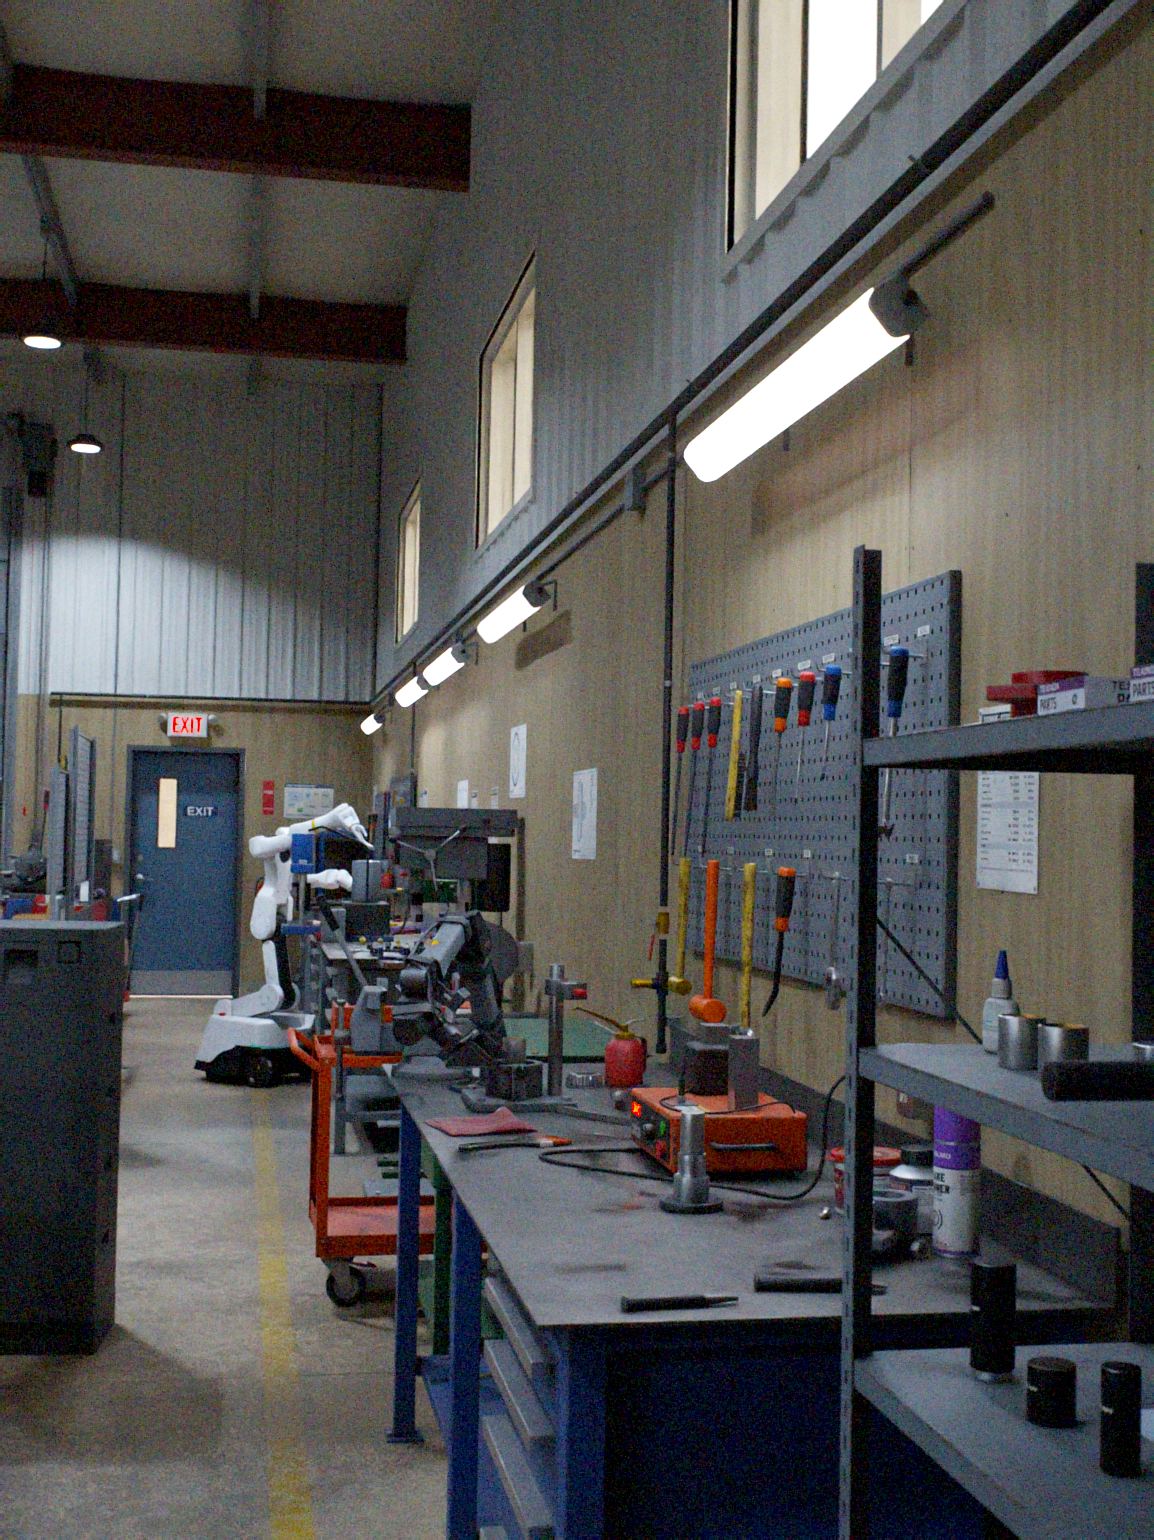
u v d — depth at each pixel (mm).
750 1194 2939
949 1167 2524
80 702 15421
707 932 4117
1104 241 2441
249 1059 10293
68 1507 3907
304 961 14745
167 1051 11861
